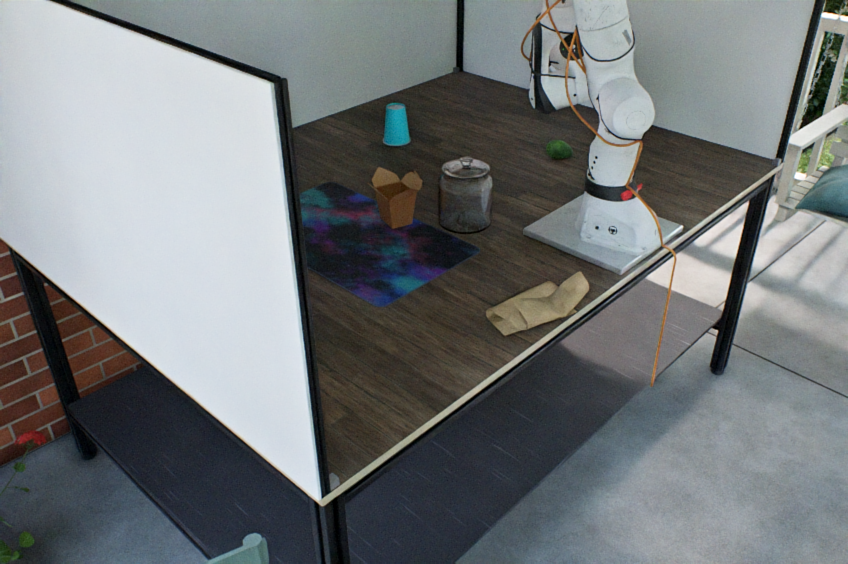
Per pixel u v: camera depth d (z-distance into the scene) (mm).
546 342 1680
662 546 2165
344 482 1307
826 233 3620
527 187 2231
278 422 1261
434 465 2106
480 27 2960
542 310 1678
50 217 1658
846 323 3031
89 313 1804
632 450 2472
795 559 2127
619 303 2742
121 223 1390
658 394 2693
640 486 2347
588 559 2131
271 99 910
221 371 1342
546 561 2126
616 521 2238
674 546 2165
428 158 2403
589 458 2444
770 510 2268
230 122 994
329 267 1874
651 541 2179
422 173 2313
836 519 2240
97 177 1382
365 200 2167
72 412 2299
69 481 2378
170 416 2274
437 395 1488
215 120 1018
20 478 2390
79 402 2327
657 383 2741
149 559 2140
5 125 1622
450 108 2759
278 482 2059
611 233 1915
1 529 2229
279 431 1272
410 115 2705
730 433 2532
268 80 912
